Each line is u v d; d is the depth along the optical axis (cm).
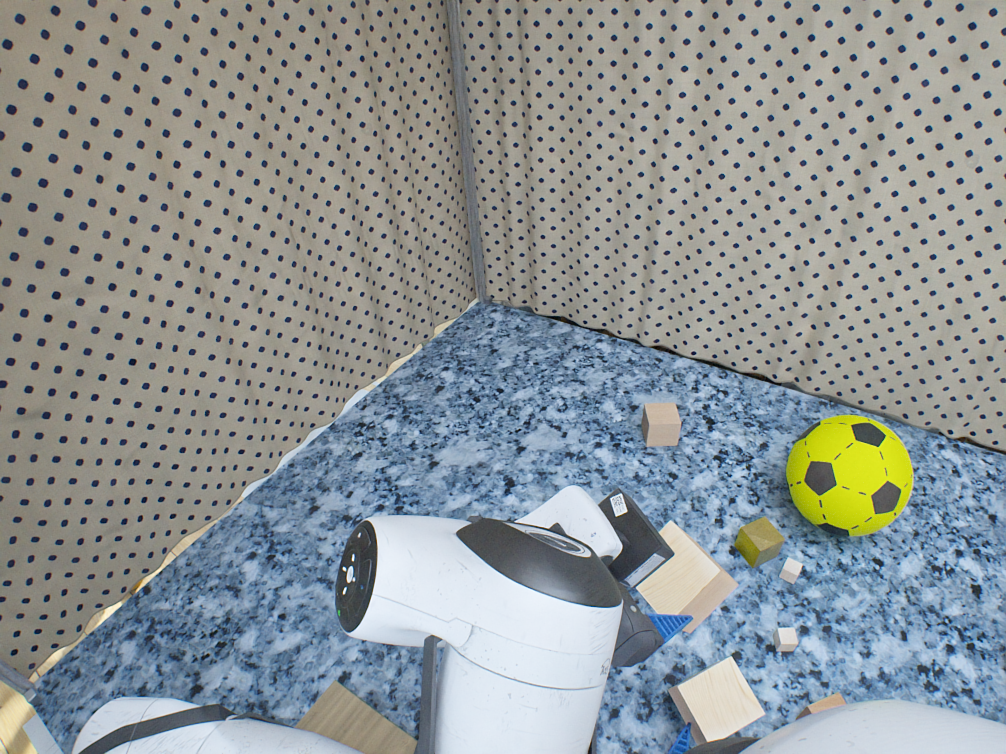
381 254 119.6
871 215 91.4
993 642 69.8
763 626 77.5
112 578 83.5
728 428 110.6
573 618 27.5
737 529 91.5
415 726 69.9
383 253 119.7
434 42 111.6
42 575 73.7
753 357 121.3
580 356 132.6
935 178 82.5
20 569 69.9
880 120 83.0
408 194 120.0
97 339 73.2
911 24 72.7
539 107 115.5
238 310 93.1
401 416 119.6
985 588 76.9
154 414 83.5
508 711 26.5
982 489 92.1
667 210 113.0
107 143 66.8
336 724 69.3
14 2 51.4
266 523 98.4
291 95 89.4
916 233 88.8
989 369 92.0
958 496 91.6
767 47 87.1
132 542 85.3
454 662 28.9
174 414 86.4
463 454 109.7
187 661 77.4
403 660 77.4
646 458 105.9
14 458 66.1
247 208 88.5
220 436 96.9
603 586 29.5
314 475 107.3
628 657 43.4
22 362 64.7
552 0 102.0
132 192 71.7
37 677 144.1
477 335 142.1
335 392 118.4
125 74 65.5
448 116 123.1
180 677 75.3
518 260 143.2
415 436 114.5
